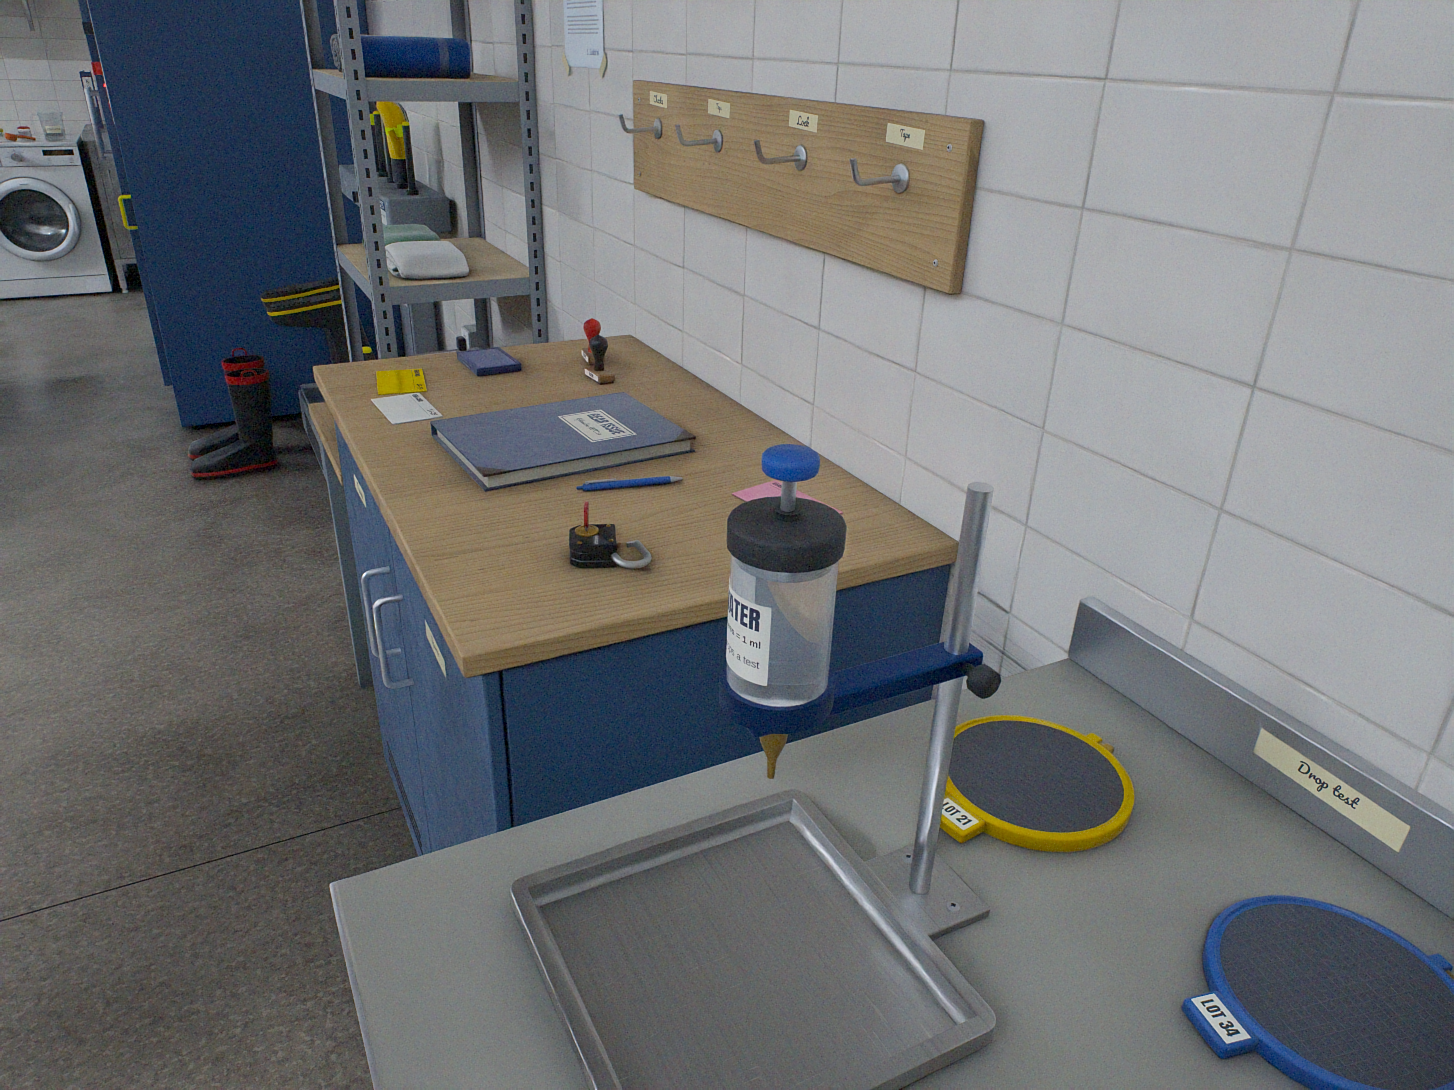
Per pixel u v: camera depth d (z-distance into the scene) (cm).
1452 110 67.2
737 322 161.4
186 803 212.7
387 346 233.1
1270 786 86.6
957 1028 63.0
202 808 211.5
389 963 68.5
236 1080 157.2
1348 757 80.5
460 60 222.7
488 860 77.3
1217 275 84.7
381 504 127.2
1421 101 68.9
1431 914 75.2
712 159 154.8
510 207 258.9
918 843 72.7
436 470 135.4
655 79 171.6
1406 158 70.2
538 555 114.2
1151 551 96.1
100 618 277.5
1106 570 101.8
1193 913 74.6
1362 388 75.8
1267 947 70.3
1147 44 86.6
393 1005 65.6
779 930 71.5
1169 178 87.1
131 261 605.7
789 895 74.5
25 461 374.2
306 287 368.2
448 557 113.1
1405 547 75.1
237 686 250.9
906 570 118.2
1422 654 75.4
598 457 136.7
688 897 74.0
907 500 129.4
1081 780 85.8
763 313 153.6
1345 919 72.8
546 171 229.2
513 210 257.0
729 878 75.8
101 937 181.0
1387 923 74.3
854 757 89.8
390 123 306.8
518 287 241.8
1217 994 66.6
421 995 66.3
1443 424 71.2
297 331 407.2
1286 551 83.7
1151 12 85.7
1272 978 67.9
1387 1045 63.6
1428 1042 63.9
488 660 96.9
